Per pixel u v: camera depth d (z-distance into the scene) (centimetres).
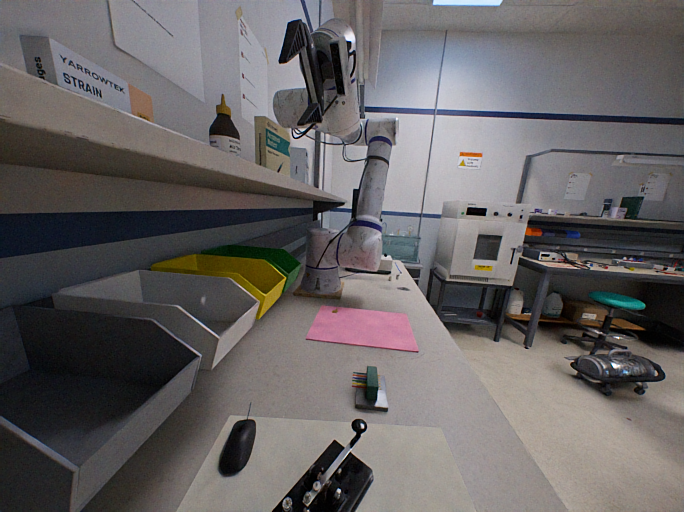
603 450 136.9
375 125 112.2
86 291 29.2
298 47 41.2
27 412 20.0
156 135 14.6
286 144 66.5
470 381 60.9
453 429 47.1
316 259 107.6
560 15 212.9
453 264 224.7
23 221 28.8
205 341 26.0
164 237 49.7
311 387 55.6
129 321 22.4
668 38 228.0
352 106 64.2
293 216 140.5
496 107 252.0
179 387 21.1
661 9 200.2
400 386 57.7
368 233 101.7
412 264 240.5
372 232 102.3
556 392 180.3
